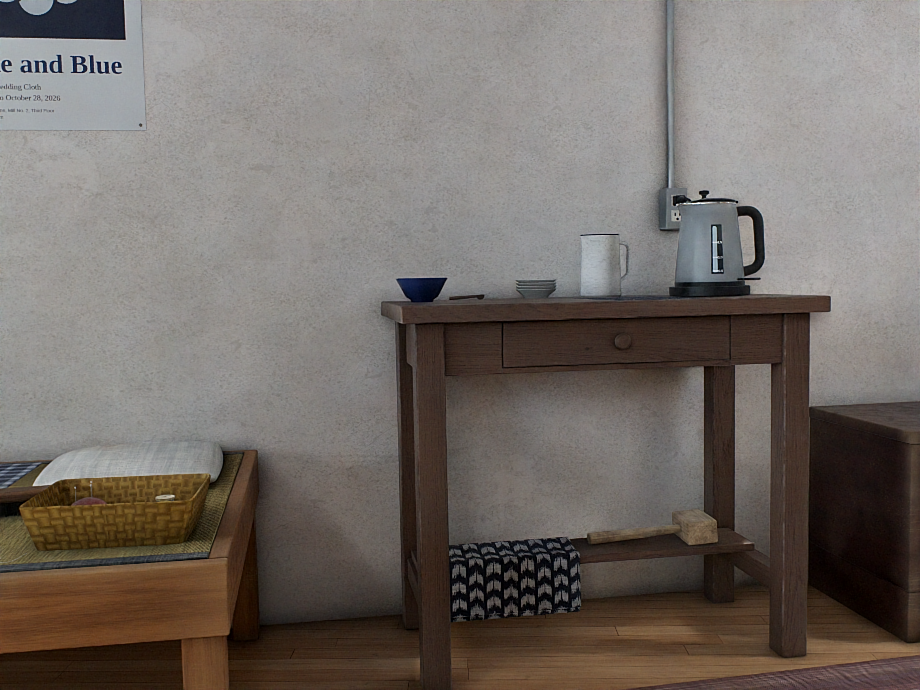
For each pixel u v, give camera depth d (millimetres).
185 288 2144
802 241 2399
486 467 2298
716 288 1988
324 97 2166
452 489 2287
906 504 2025
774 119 2362
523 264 2277
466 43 2214
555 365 1868
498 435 2297
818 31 2365
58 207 2083
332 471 2233
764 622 2182
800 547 1964
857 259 2430
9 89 2047
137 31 2084
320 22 2152
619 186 2304
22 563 1305
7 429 2099
